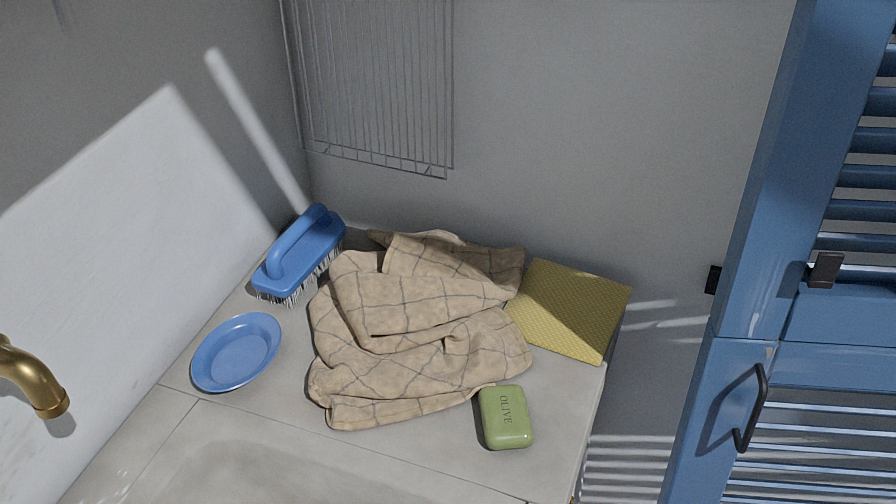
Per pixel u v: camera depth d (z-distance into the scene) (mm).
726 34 836
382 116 985
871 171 640
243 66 950
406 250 988
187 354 952
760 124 882
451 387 883
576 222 1052
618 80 910
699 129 911
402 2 946
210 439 866
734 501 936
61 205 726
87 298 785
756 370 781
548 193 1039
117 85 759
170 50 820
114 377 851
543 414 879
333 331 945
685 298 1064
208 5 862
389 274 980
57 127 701
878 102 611
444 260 995
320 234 1057
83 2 698
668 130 925
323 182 1169
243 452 877
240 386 915
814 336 757
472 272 1000
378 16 969
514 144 1012
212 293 996
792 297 728
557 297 1010
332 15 991
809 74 591
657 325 1110
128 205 812
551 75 936
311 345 961
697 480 914
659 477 1305
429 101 948
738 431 846
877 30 566
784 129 622
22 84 656
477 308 968
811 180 648
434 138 1050
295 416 882
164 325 916
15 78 648
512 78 956
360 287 950
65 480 814
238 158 984
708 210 971
